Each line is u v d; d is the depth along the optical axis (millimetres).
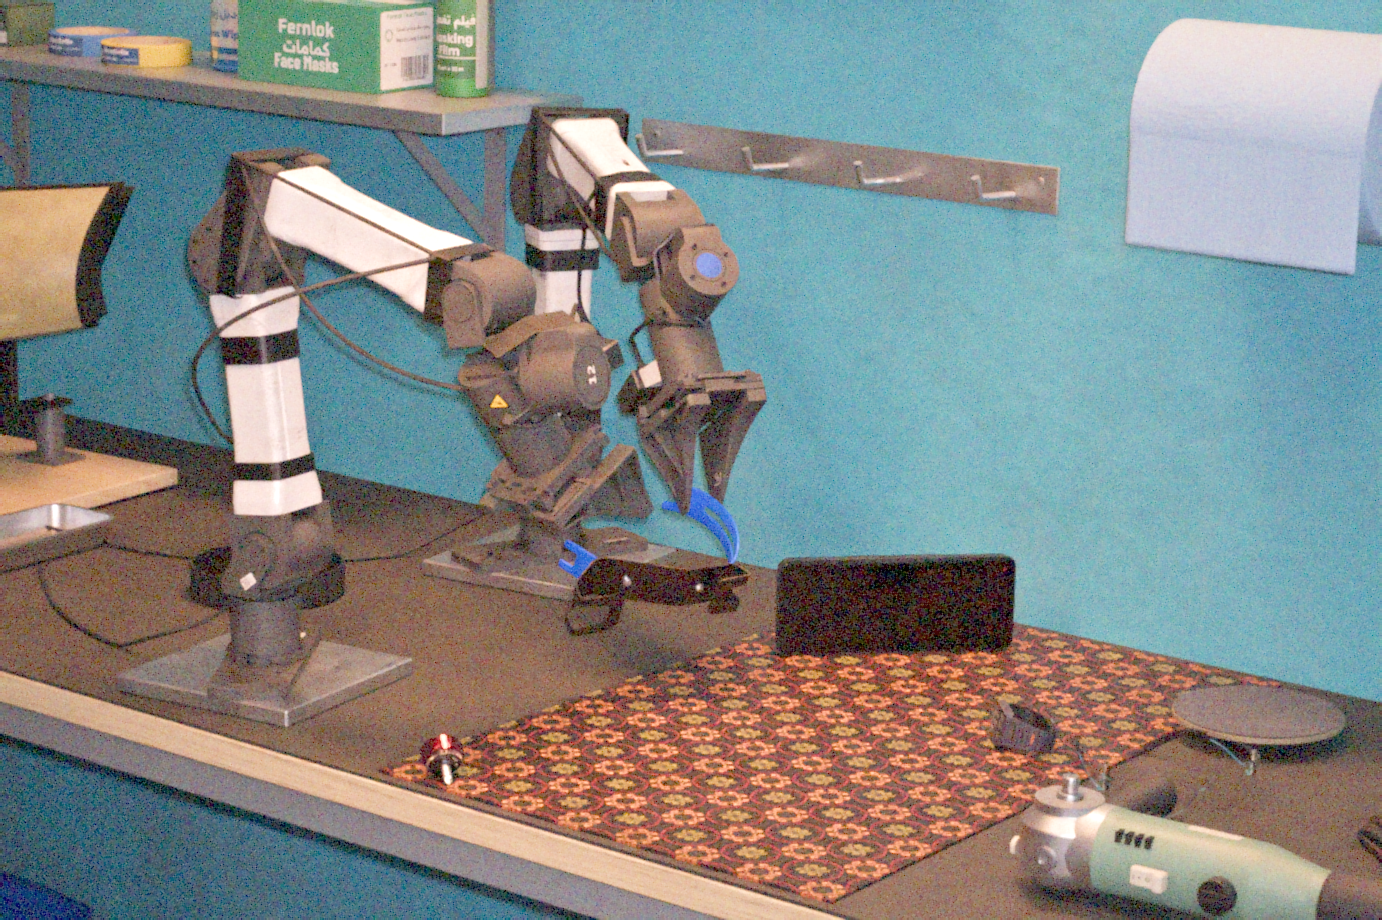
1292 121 2646
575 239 3141
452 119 3191
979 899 2389
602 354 2636
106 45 3518
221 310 2775
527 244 3169
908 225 3129
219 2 3466
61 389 3931
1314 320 2879
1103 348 3018
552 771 2643
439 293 2642
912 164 3109
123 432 3823
